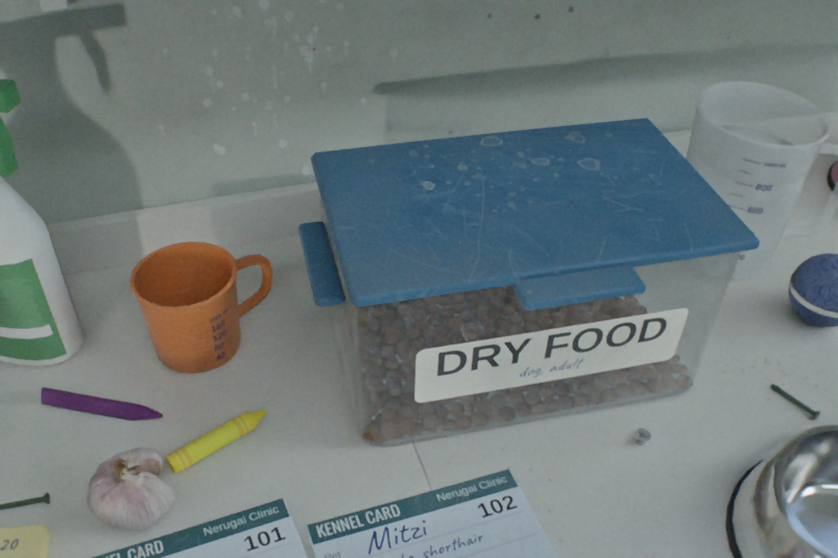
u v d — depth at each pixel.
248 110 0.682
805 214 0.796
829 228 0.779
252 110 0.683
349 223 0.524
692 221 0.526
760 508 0.491
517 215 0.530
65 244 0.702
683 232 0.517
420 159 0.582
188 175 0.708
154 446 0.578
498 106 0.746
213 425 0.593
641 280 0.484
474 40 0.695
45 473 0.558
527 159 0.583
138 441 0.581
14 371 0.633
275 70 0.665
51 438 0.582
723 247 0.509
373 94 0.704
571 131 0.614
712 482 0.552
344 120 0.714
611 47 0.735
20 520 0.529
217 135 0.690
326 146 0.726
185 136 0.682
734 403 0.607
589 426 0.592
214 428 0.591
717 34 0.756
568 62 0.734
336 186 0.556
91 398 0.596
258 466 0.565
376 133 0.731
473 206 0.538
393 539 0.519
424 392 0.541
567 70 0.740
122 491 0.504
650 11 0.720
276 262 0.736
